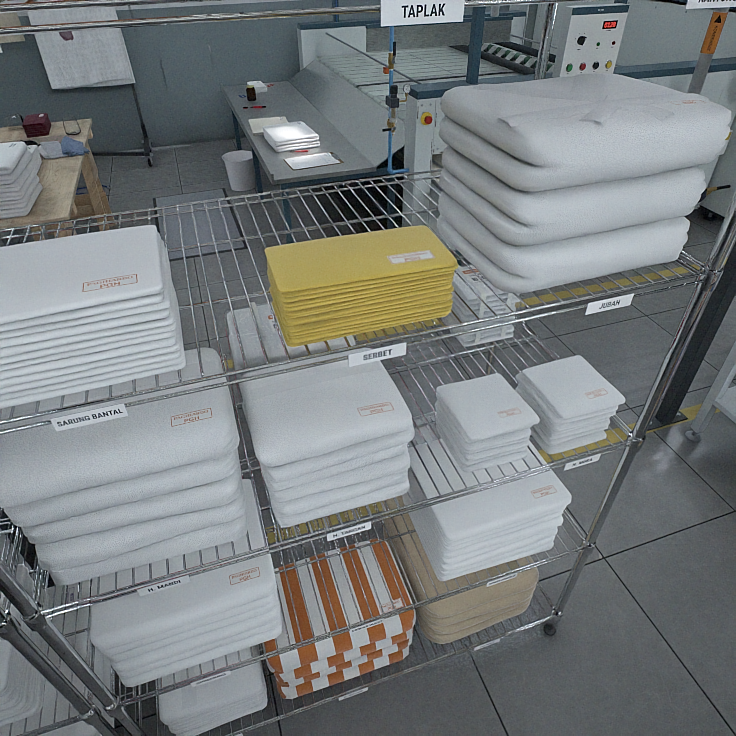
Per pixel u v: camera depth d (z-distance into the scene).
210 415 0.813
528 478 1.291
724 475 2.175
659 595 1.790
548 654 1.651
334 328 0.732
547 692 1.569
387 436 0.920
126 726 1.171
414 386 2.619
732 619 1.724
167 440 0.778
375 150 3.332
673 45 4.061
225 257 3.663
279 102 4.427
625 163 0.712
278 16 0.470
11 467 0.740
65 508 0.771
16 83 4.845
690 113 0.735
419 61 4.781
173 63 5.141
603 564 1.881
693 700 1.545
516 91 0.816
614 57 2.987
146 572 1.098
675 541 1.946
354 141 3.558
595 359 2.762
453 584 1.484
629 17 4.385
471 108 0.780
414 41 4.021
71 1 0.419
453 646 1.559
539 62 1.159
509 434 1.034
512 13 5.353
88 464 0.747
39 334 0.603
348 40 5.037
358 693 1.493
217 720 1.394
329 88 4.365
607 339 2.893
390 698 1.563
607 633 1.697
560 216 0.733
